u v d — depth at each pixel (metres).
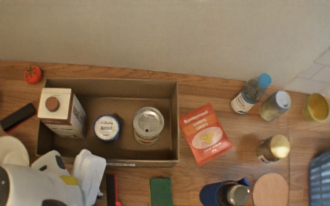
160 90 0.699
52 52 0.714
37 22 0.571
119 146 0.702
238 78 0.807
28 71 0.704
